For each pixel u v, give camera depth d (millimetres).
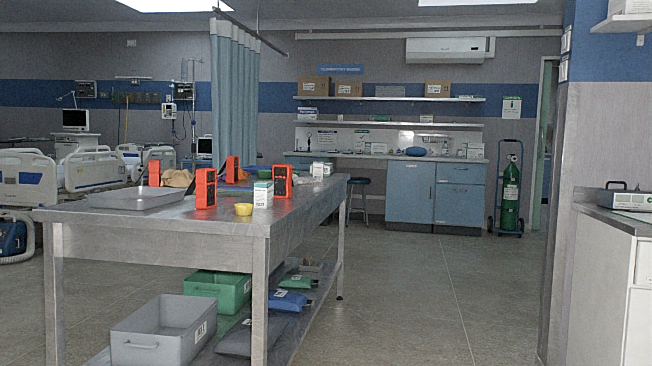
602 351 1648
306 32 5886
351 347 2428
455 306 3056
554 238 2028
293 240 1673
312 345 2438
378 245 4657
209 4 5218
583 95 1938
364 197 5535
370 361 2286
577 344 1879
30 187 4094
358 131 5869
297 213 1632
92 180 4454
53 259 1481
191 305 1978
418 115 5714
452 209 5168
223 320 2087
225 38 3910
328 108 5923
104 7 5542
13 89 6792
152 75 6351
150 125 6428
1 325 2596
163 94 6347
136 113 6452
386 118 5600
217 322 2064
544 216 6695
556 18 5288
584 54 1923
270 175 2569
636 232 1436
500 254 4448
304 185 2275
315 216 2058
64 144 6008
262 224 1315
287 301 2189
